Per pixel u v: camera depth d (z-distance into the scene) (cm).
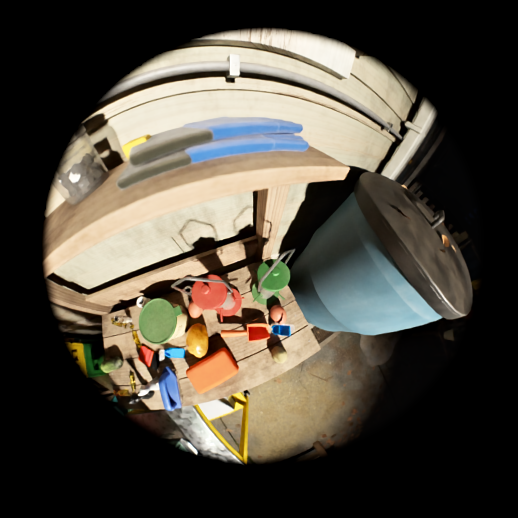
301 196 47.6
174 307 32.6
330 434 43.4
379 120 22.3
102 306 31.8
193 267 43.7
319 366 89.3
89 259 22.0
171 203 8.2
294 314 45.3
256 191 37.2
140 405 16.5
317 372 86.0
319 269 40.0
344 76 12.1
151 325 28.3
